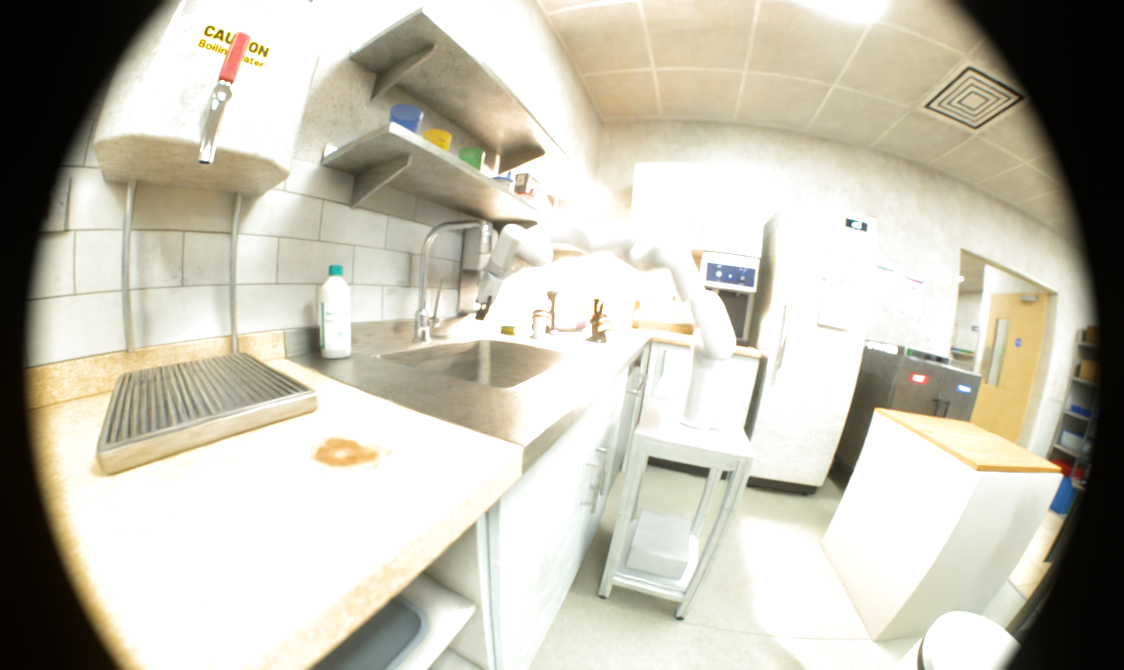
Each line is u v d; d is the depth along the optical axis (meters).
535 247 0.770
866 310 1.262
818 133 1.564
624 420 1.434
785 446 1.558
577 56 1.427
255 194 0.371
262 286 0.452
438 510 0.196
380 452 0.256
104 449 0.086
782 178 1.801
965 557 0.412
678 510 1.530
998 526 0.354
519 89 1.100
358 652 0.246
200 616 0.061
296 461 0.209
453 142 0.863
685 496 1.664
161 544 0.078
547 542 0.555
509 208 0.924
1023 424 1.056
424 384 0.471
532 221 1.084
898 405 1.210
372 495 0.196
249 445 0.209
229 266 0.361
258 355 0.457
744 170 1.652
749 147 1.844
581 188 1.427
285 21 0.182
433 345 0.810
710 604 0.912
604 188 2.336
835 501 1.500
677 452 0.785
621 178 2.270
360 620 0.122
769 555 1.138
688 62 1.316
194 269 0.313
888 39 0.538
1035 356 0.956
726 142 1.903
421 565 0.175
